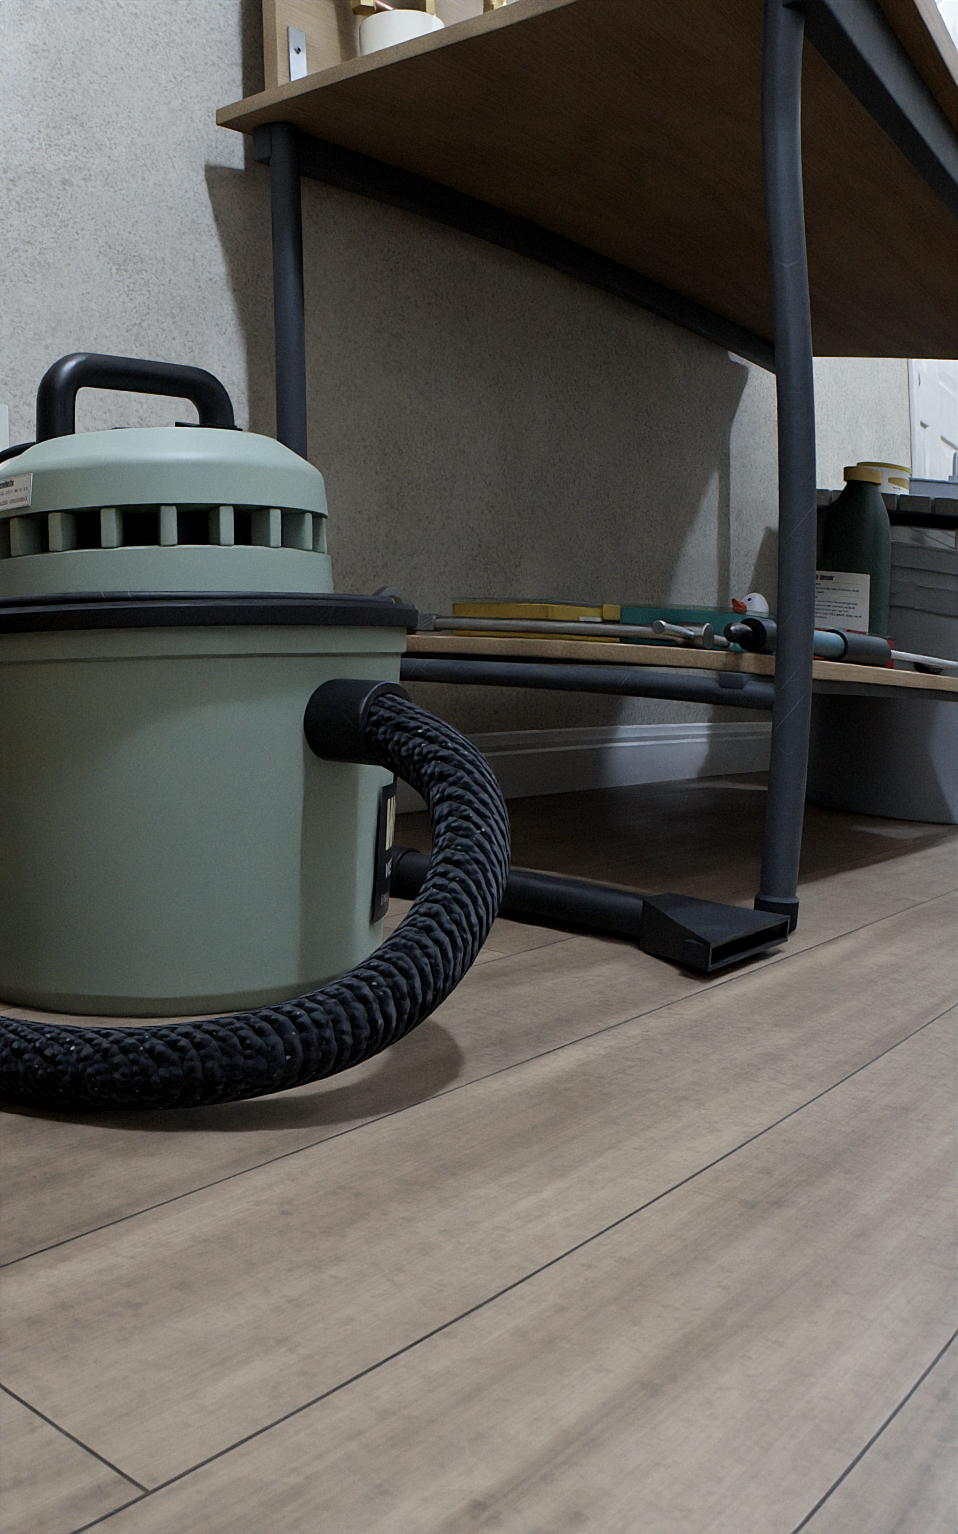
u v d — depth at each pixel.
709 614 0.998
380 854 0.714
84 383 0.637
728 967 0.773
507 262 1.266
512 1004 0.695
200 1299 0.401
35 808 0.641
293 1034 0.513
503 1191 0.471
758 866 1.118
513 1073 0.591
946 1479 0.297
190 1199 0.470
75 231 0.913
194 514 0.635
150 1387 0.355
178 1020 0.675
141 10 0.857
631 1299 0.394
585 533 1.503
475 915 0.532
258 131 0.927
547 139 0.915
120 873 0.644
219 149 0.969
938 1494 0.292
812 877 1.076
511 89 0.809
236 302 1.047
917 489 1.952
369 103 0.863
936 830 1.429
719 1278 0.404
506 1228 0.442
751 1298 0.391
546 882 0.861
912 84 0.695
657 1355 0.363
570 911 0.845
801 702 0.791
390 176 1.025
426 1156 0.502
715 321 1.469
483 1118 0.539
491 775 0.570
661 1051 0.619
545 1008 0.688
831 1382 0.344
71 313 0.943
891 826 1.431
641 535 1.591
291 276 0.977
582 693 1.589
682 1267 0.412
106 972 0.668
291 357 1.010
